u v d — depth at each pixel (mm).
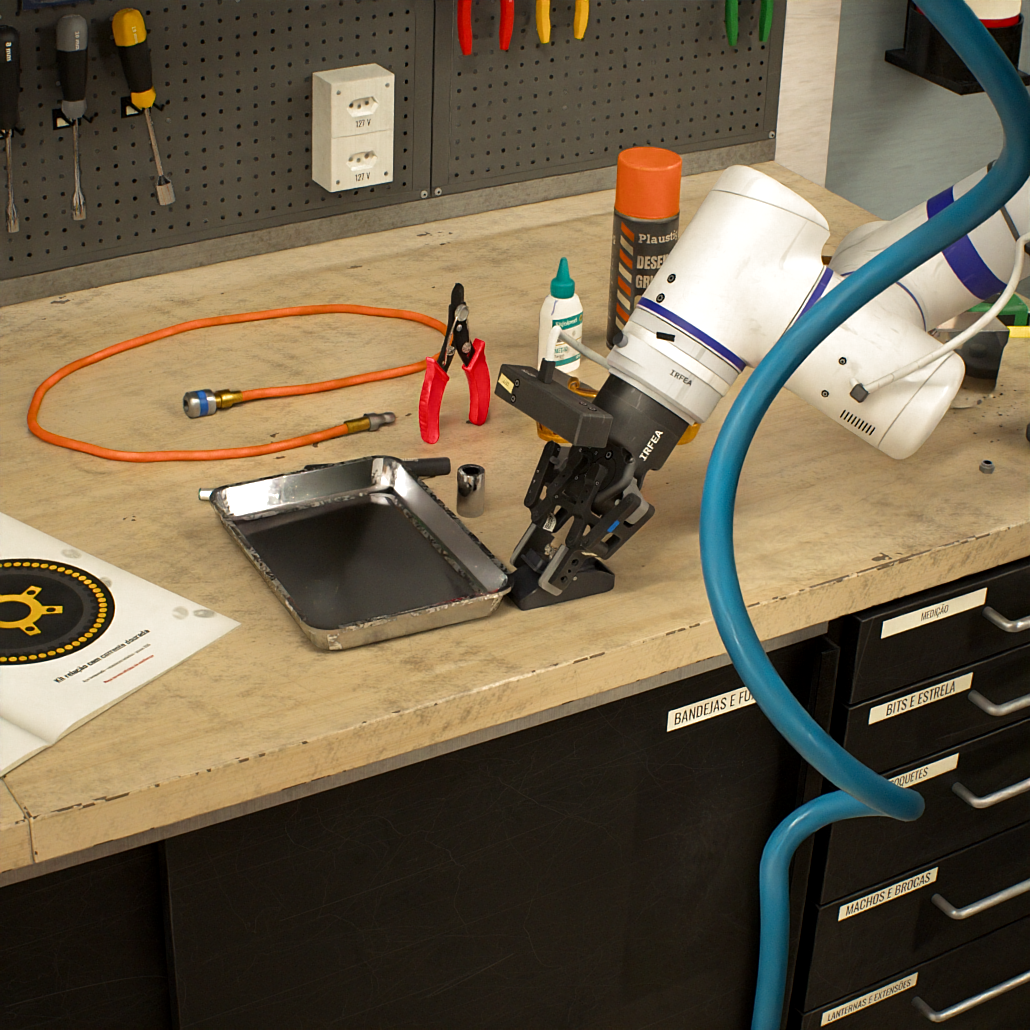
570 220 2497
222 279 2318
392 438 2010
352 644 1691
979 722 2002
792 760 1921
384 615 1687
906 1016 2163
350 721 1614
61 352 2150
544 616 1751
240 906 1657
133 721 1602
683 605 1773
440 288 2314
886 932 2075
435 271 2353
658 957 1947
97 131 2232
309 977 1729
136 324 2212
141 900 1642
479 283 2329
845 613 1840
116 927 1641
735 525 1891
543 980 1879
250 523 1861
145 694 1634
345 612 1743
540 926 1845
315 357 2156
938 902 2082
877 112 2781
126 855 1616
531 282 2336
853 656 1869
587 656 1704
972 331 1671
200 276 2324
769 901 575
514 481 1946
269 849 1646
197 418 2033
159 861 1615
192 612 1732
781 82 2677
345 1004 1764
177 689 1641
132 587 1761
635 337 1723
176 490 1911
